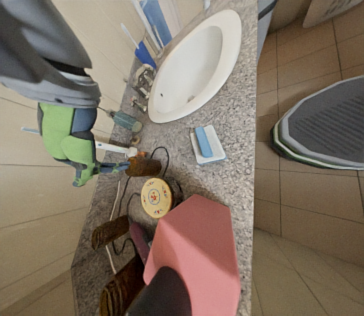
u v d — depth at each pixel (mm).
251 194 141
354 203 483
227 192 160
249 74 184
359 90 413
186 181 212
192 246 65
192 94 440
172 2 739
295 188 609
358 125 394
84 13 293
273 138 658
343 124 417
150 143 336
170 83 449
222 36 243
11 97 204
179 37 391
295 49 777
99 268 300
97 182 341
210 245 68
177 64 406
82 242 313
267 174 703
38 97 64
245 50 201
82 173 123
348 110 418
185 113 254
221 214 120
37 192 241
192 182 203
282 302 280
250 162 151
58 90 64
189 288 55
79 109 83
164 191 176
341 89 443
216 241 73
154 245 82
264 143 755
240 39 207
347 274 394
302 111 502
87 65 69
